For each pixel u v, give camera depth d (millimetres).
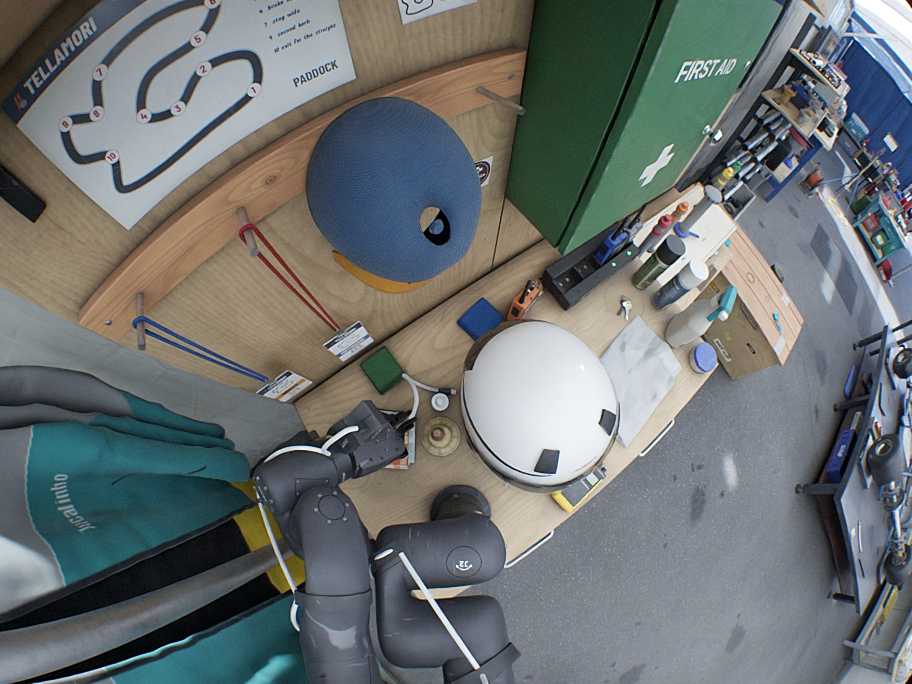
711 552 1280
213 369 439
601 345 757
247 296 377
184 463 386
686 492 1401
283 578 689
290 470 389
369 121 224
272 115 215
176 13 94
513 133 421
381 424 418
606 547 1348
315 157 247
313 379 708
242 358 472
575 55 250
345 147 226
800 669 762
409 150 227
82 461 213
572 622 1233
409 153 228
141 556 218
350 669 234
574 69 265
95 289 202
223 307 361
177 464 371
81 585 122
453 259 305
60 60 54
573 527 1389
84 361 329
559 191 427
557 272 745
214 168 219
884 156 1886
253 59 163
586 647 1178
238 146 219
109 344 347
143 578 246
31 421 163
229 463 498
